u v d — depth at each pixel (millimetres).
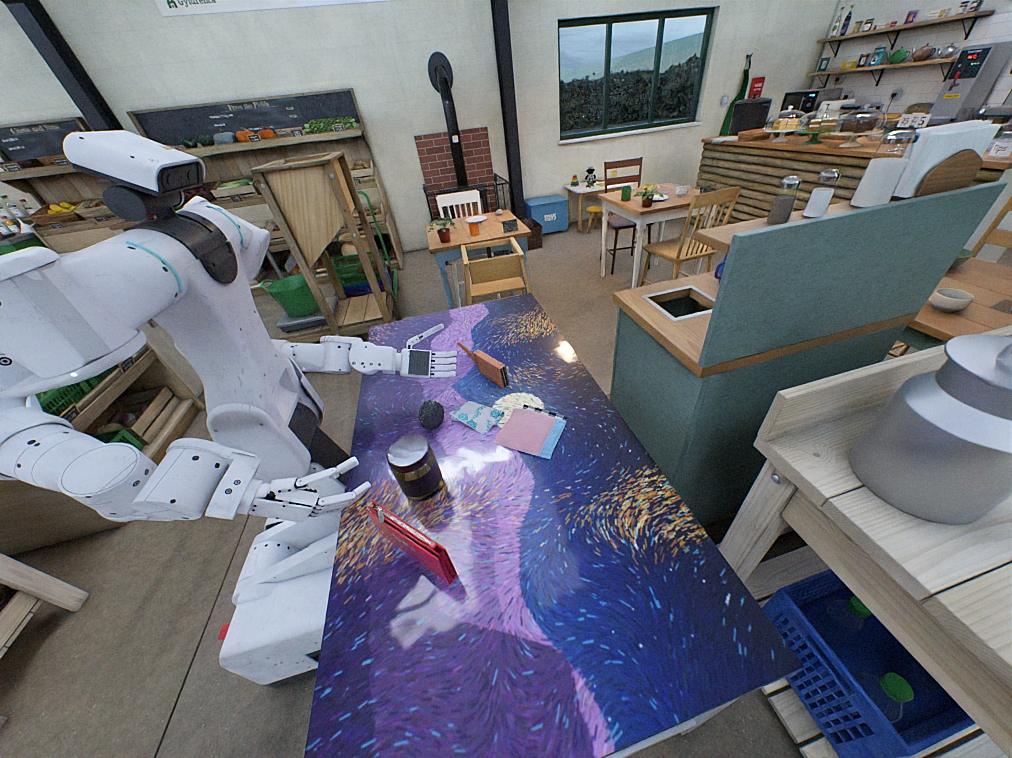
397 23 3416
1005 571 491
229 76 3328
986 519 547
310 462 870
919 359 674
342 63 3477
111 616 1372
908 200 687
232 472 521
